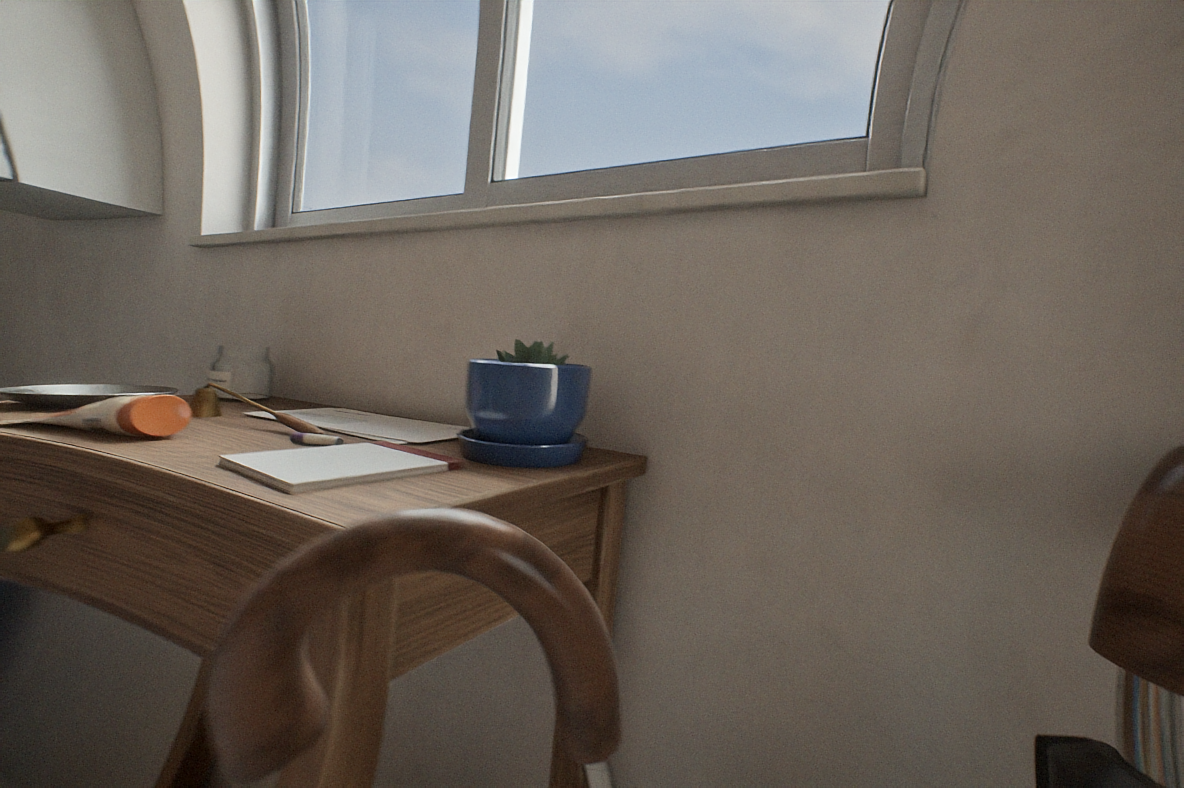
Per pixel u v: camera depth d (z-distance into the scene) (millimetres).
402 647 345
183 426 483
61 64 943
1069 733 391
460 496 354
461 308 657
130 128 983
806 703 462
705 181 590
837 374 453
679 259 522
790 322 471
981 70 411
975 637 407
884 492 435
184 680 929
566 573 204
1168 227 366
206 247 944
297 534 299
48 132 926
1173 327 362
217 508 339
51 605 1142
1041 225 390
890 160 503
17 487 509
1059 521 384
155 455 415
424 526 186
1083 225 381
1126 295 371
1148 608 278
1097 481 376
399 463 409
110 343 1111
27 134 914
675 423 521
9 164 964
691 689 510
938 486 417
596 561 512
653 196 516
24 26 929
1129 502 370
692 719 510
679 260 522
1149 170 371
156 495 412
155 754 933
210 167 956
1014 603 396
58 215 1139
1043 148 392
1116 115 379
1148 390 366
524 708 603
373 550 181
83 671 1062
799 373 467
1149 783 287
